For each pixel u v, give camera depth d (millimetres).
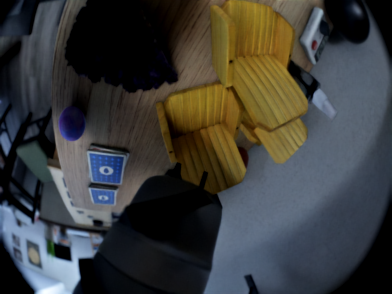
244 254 279
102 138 171
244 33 128
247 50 144
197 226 79
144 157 226
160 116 160
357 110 120
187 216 82
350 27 60
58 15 413
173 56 135
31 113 692
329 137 182
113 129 169
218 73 146
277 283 164
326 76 189
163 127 156
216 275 320
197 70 155
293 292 112
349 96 138
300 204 209
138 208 69
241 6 105
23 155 468
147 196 93
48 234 525
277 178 273
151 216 68
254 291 196
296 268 149
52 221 628
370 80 75
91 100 132
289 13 120
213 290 301
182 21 112
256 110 118
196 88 165
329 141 181
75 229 758
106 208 325
